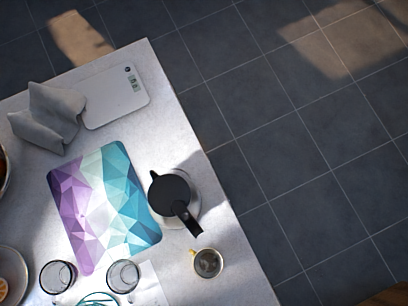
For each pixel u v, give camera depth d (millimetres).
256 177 2003
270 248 1907
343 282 1854
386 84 2117
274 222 1940
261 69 2166
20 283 1019
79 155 1119
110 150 1117
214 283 1014
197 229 931
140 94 1144
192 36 2235
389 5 2248
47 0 2333
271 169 2012
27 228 1068
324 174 1996
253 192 1983
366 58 2163
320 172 1999
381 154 2014
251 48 2203
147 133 1130
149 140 1124
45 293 1021
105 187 1089
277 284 1861
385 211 1936
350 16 2237
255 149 2044
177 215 874
